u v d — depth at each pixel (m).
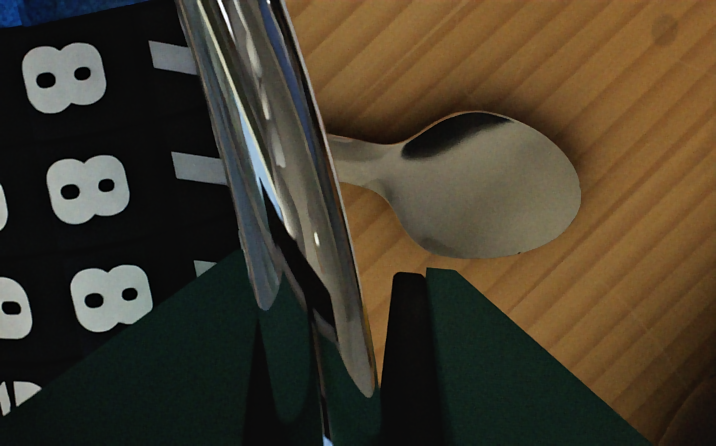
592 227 0.354
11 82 0.112
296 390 0.081
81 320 0.114
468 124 0.326
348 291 0.080
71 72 0.111
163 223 0.115
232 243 0.116
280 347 0.080
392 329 0.108
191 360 0.093
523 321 0.352
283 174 0.079
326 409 0.081
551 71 0.339
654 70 0.351
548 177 0.338
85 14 0.112
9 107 0.112
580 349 0.361
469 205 0.332
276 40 0.080
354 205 0.325
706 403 0.349
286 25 0.081
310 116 0.080
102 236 0.113
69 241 0.113
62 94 0.111
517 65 0.334
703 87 0.358
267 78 0.079
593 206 0.353
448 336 0.101
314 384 0.080
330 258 0.080
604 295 0.360
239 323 0.099
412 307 0.107
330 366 0.080
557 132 0.343
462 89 0.330
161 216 0.114
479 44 0.329
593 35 0.341
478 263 0.343
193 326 0.098
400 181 0.322
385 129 0.324
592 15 0.340
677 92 0.355
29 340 0.116
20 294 0.115
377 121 0.323
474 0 0.326
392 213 0.330
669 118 0.356
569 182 0.340
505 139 0.332
